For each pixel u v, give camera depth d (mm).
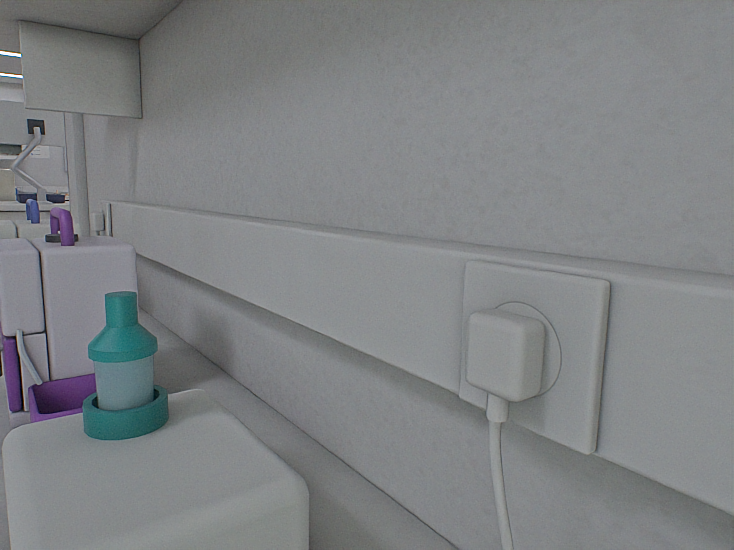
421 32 396
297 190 568
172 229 780
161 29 915
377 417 479
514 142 336
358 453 509
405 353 361
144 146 1063
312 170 539
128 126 1159
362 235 411
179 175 894
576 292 243
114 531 276
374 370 477
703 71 246
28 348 579
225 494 311
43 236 933
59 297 590
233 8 667
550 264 267
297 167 564
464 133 369
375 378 477
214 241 643
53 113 2964
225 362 782
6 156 7354
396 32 419
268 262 525
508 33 333
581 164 300
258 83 625
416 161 411
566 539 326
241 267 581
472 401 301
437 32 383
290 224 522
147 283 1126
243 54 653
